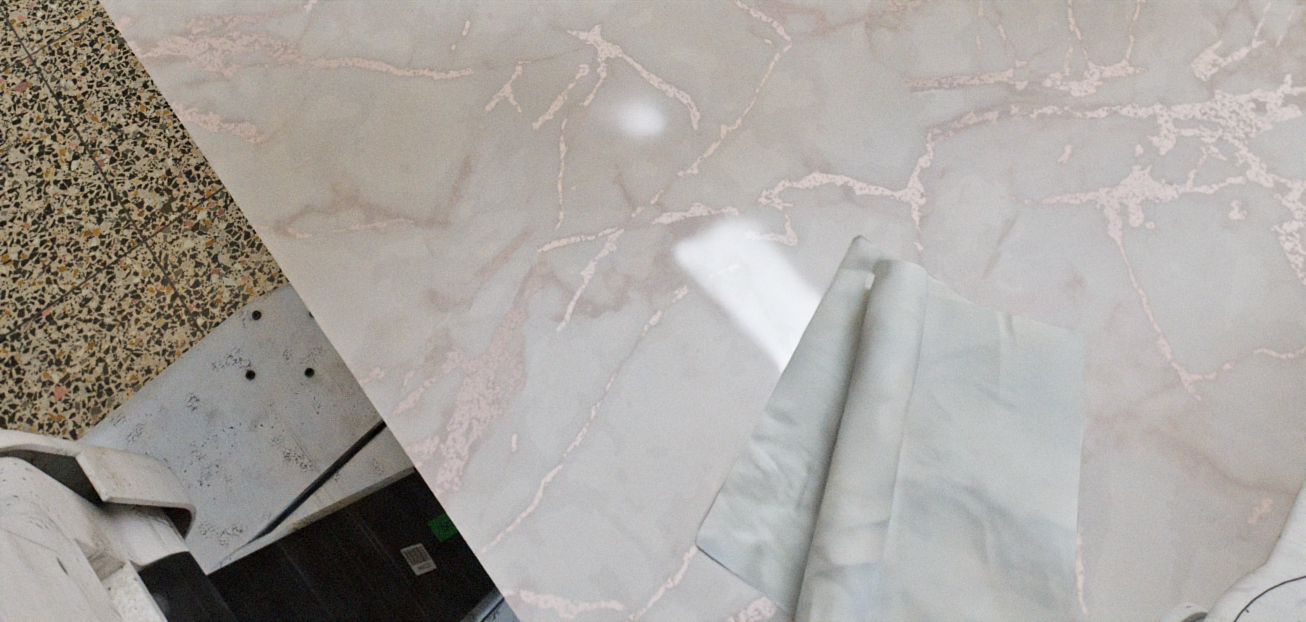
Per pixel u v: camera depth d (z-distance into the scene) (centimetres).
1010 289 49.7
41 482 35.3
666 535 44.0
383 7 56.9
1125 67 56.0
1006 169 52.8
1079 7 57.9
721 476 45.2
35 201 127.5
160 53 55.2
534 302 48.9
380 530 64.1
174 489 48.0
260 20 56.3
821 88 55.0
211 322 120.6
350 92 54.2
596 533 44.0
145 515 46.6
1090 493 45.2
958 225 51.3
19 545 26.9
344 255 49.8
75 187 128.6
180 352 118.8
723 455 45.6
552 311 48.7
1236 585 29.1
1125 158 53.3
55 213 126.8
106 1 56.7
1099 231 51.3
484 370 47.2
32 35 139.3
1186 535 44.4
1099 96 55.1
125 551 42.4
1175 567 43.8
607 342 48.0
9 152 130.7
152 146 131.6
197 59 55.0
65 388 116.5
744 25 56.8
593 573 43.2
